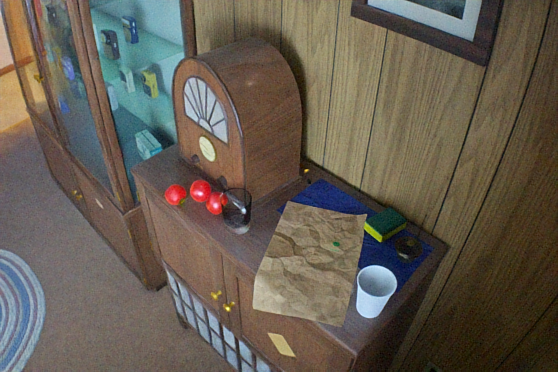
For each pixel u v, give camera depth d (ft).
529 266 3.283
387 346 4.161
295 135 4.034
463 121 3.183
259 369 5.030
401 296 3.394
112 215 6.242
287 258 3.686
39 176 9.338
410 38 3.173
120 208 5.635
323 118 4.294
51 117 6.361
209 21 4.841
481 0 2.585
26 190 8.966
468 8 2.686
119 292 7.094
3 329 6.293
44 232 8.046
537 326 3.452
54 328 6.457
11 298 6.789
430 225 3.926
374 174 4.153
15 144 10.290
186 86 3.892
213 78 3.486
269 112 3.679
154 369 6.067
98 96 4.524
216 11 4.666
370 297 3.024
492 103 2.928
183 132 4.380
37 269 7.352
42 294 6.925
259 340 4.335
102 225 7.129
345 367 3.241
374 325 3.195
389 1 3.111
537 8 2.338
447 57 3.024
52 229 8.123
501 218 3.309
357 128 4.031
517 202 3.131
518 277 3.416
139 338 6.455
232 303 4.268
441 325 4.434
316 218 4.042
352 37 3.565
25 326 6.394
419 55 3.191
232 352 5.461
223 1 4.501
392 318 3.307
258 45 3.780
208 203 3.939
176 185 4.074
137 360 6.163
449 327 4.354
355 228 3.935
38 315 6.591
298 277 3.537
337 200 4.234
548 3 2.261
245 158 3.675
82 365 6.013
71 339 6.337
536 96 2.642
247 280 3.747
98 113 4.636
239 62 3.583
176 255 4.910
